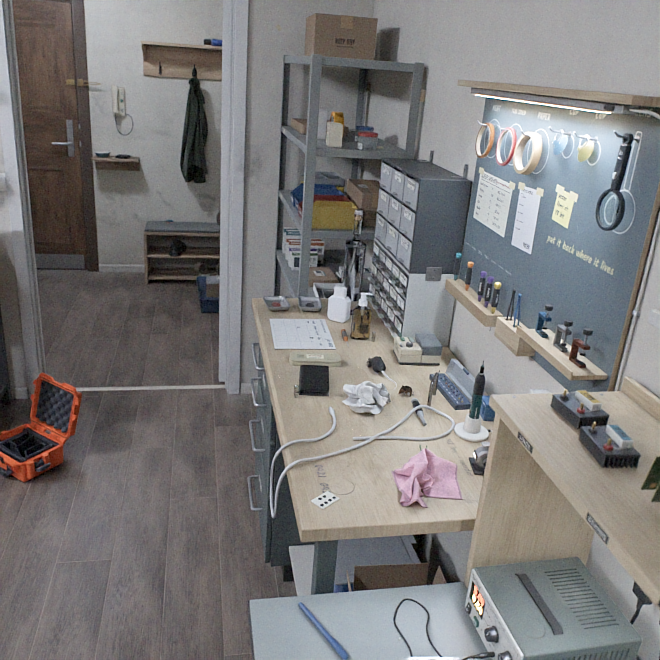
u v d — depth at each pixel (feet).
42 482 9.017
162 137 16.851
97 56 15.881
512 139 5.211
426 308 6.697
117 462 9.590
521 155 5.077
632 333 3.964
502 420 3.585
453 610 4.015
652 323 3.709
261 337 6.792
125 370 12.384
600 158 4.178
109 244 17.615
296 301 7.899
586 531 4.188
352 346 6.741
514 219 5.336
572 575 3.894
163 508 8.692
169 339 13.881
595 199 4.234
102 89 16.174
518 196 5.267
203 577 7.584
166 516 8.545
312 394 5.673
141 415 10.888
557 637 3.445
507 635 3.472
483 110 6.050
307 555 7.215
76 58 15.768
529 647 3.372
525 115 5.145
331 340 6.824
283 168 10.356
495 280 5.685
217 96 16.725
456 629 3.877
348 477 4.576
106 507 8.624
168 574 7.587
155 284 17.129
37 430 9.638
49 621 6.830
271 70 9.929
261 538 8.282
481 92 5.408
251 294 11.206
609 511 2.780
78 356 12.800
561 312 4.642
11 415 10.586
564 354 4.372
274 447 6.841
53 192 16.849
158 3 15.696
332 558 4.254
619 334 3.994
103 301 15.703
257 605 3.943
